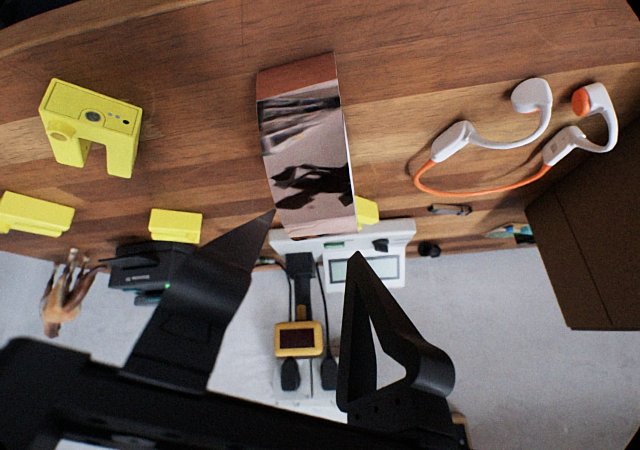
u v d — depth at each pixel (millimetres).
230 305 71
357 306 140
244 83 177
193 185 296
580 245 302
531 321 613
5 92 172
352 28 148
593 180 274
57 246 462
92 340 784
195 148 237
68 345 793
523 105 182
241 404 67
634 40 158
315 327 375
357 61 167
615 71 180
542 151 258
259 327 717
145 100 186
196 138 225
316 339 369
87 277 446
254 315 732
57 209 316
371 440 75
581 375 561
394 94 192
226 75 171
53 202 315
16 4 239
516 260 666
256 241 107
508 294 643
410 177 303
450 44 159
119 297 823
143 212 353
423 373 93
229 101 191
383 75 177
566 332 592
